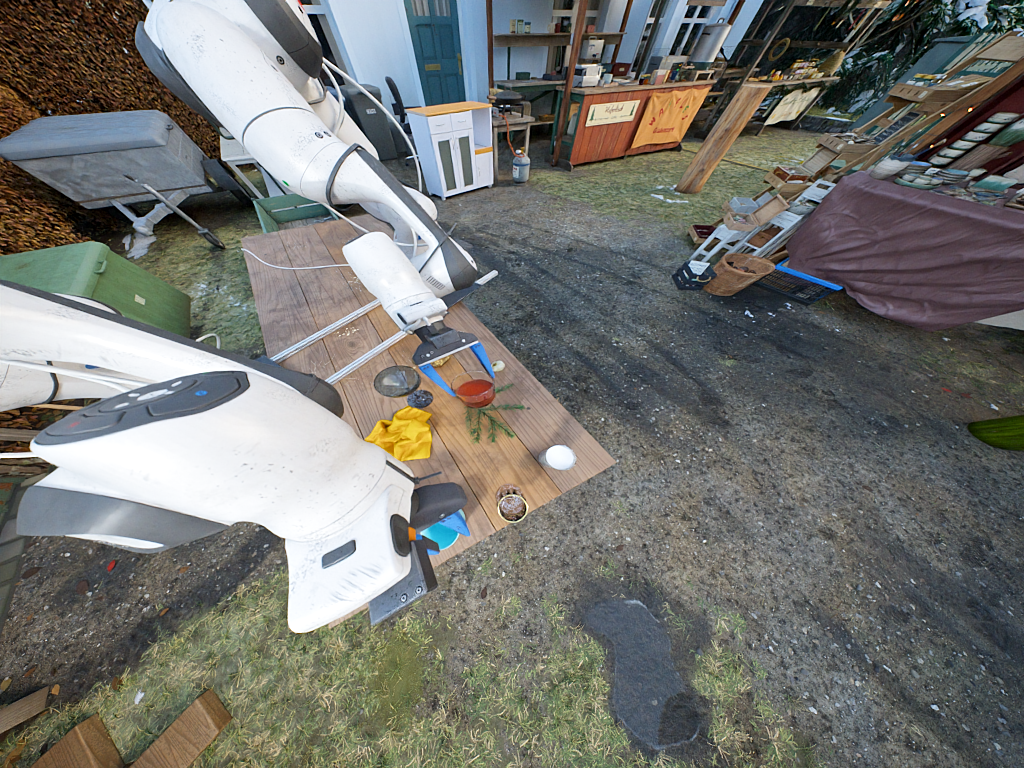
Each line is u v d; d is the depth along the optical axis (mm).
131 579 993
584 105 3104
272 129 269
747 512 1131
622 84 3139
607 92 3076
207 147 3545
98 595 965
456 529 278
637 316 1889
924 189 1381
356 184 319
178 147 2270
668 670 855
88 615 932
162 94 2927
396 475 193
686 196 3204
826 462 1261
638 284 2121
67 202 2279
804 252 1803
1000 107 1393
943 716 798
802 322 1852
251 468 116
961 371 1592
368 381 709
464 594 968
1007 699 819
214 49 233
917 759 752
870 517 1120
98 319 172
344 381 709
